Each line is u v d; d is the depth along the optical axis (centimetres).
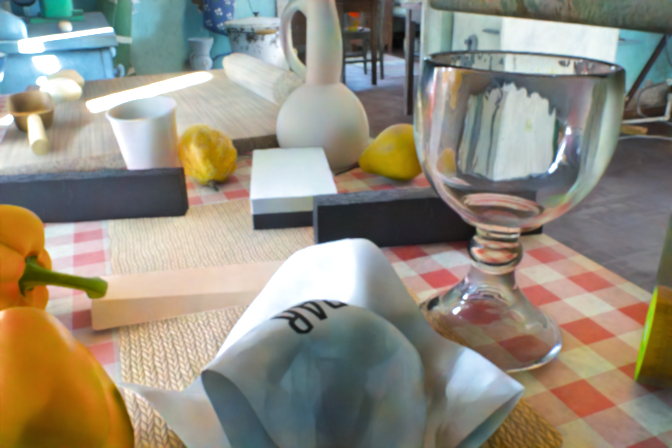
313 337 24.7
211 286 42.6
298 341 24.2
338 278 35.6
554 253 48.9
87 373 23.3
